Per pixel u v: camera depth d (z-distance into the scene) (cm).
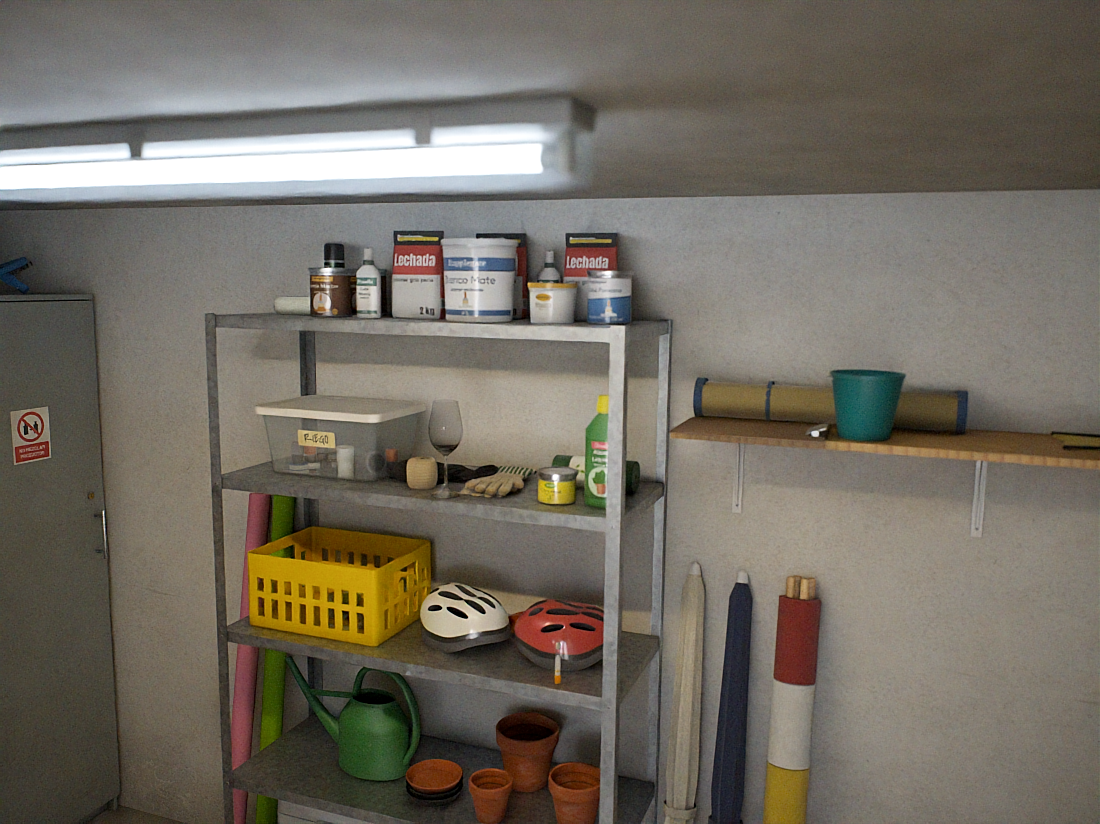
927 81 96.0
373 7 72.3
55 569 294.4
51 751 297.3
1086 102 105.8
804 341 225.1
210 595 302.2
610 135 134.4
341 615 239.9
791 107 111.2
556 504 215.6
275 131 119.7
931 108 110.7
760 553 235.5
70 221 303.3
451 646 233.6
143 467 305.5
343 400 259.4
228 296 284.5
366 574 235.5
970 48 82.4
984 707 220.9
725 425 212.5
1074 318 203.9
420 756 265.6
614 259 227.5
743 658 232.3
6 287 317.3
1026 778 219.6
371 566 270.0
